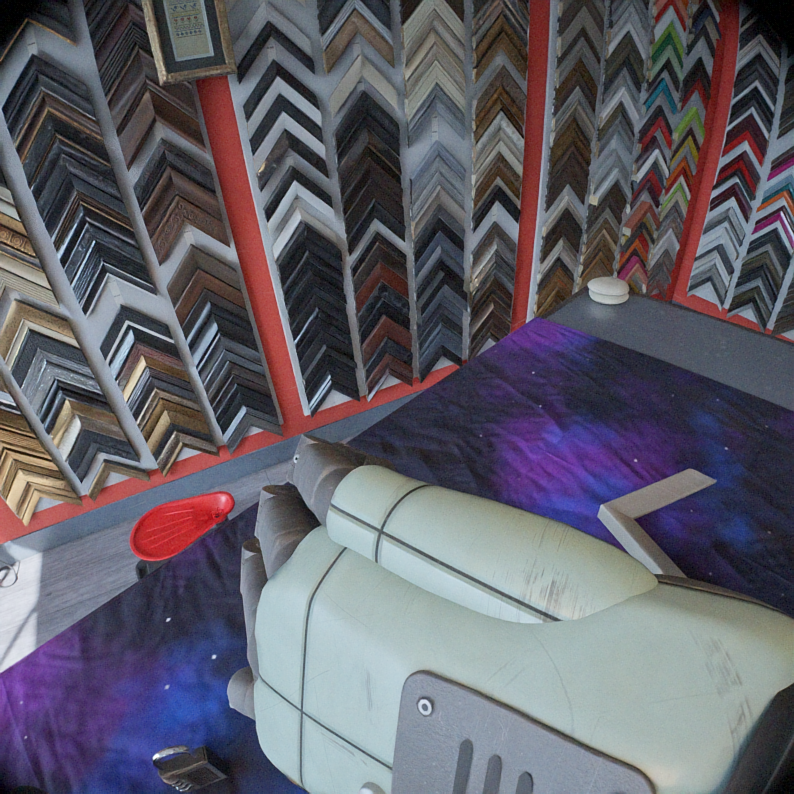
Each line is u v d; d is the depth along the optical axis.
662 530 0.584
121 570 1.613
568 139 1.743
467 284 1.930
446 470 0.699
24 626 1.440
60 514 1.651
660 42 1.677
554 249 2.023
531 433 0.749
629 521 0.577
